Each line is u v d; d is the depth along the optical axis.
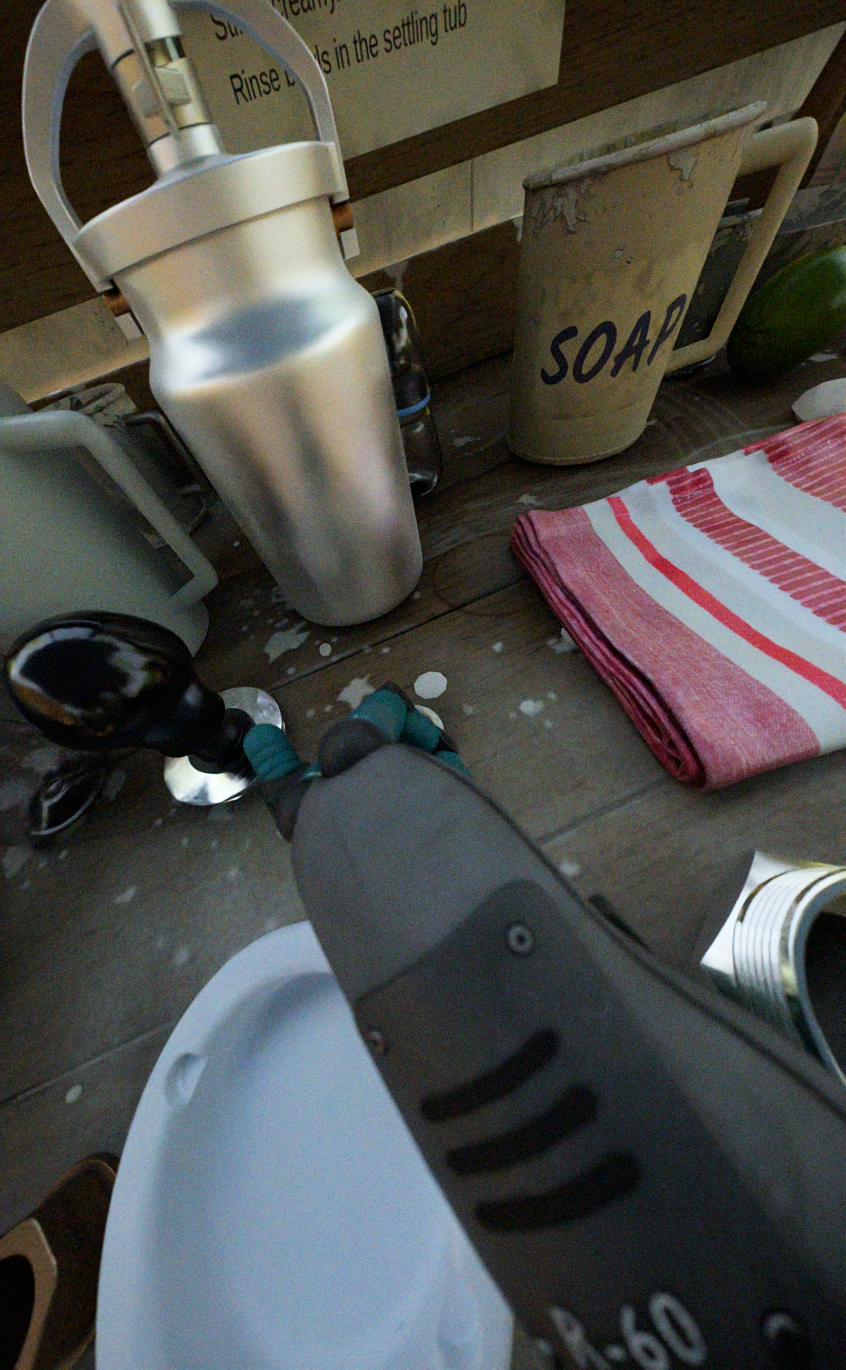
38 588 0.141
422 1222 0.081
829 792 0.114
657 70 0.290
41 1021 0.124
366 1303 0.077
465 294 0.354
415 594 0.207
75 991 0.127
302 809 0.060
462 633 0.184
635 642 0.137
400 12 0.231
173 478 0.289
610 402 0.212
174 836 0.153
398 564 0.178
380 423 0.132
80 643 0.093
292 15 0.219
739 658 0.131
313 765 0.078
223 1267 0.083
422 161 0.281
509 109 0.278
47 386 0.744
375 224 0.743
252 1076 0.101
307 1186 0.088
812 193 0.320
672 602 0.155
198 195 0.080
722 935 0.080
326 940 0.051
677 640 0.139
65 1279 0.079
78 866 0.155
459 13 0.239
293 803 0.064
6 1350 0.079
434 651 0.181
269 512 0.138
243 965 0.099
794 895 0.072
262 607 0.232
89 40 0.081
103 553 0.158
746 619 0.143
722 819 0.116
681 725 0.114
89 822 0.166
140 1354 0.067
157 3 0.076
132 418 0.246
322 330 0.102
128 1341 0.068
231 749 0.154
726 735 0.111
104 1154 0.100
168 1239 0.078
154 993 0.122
